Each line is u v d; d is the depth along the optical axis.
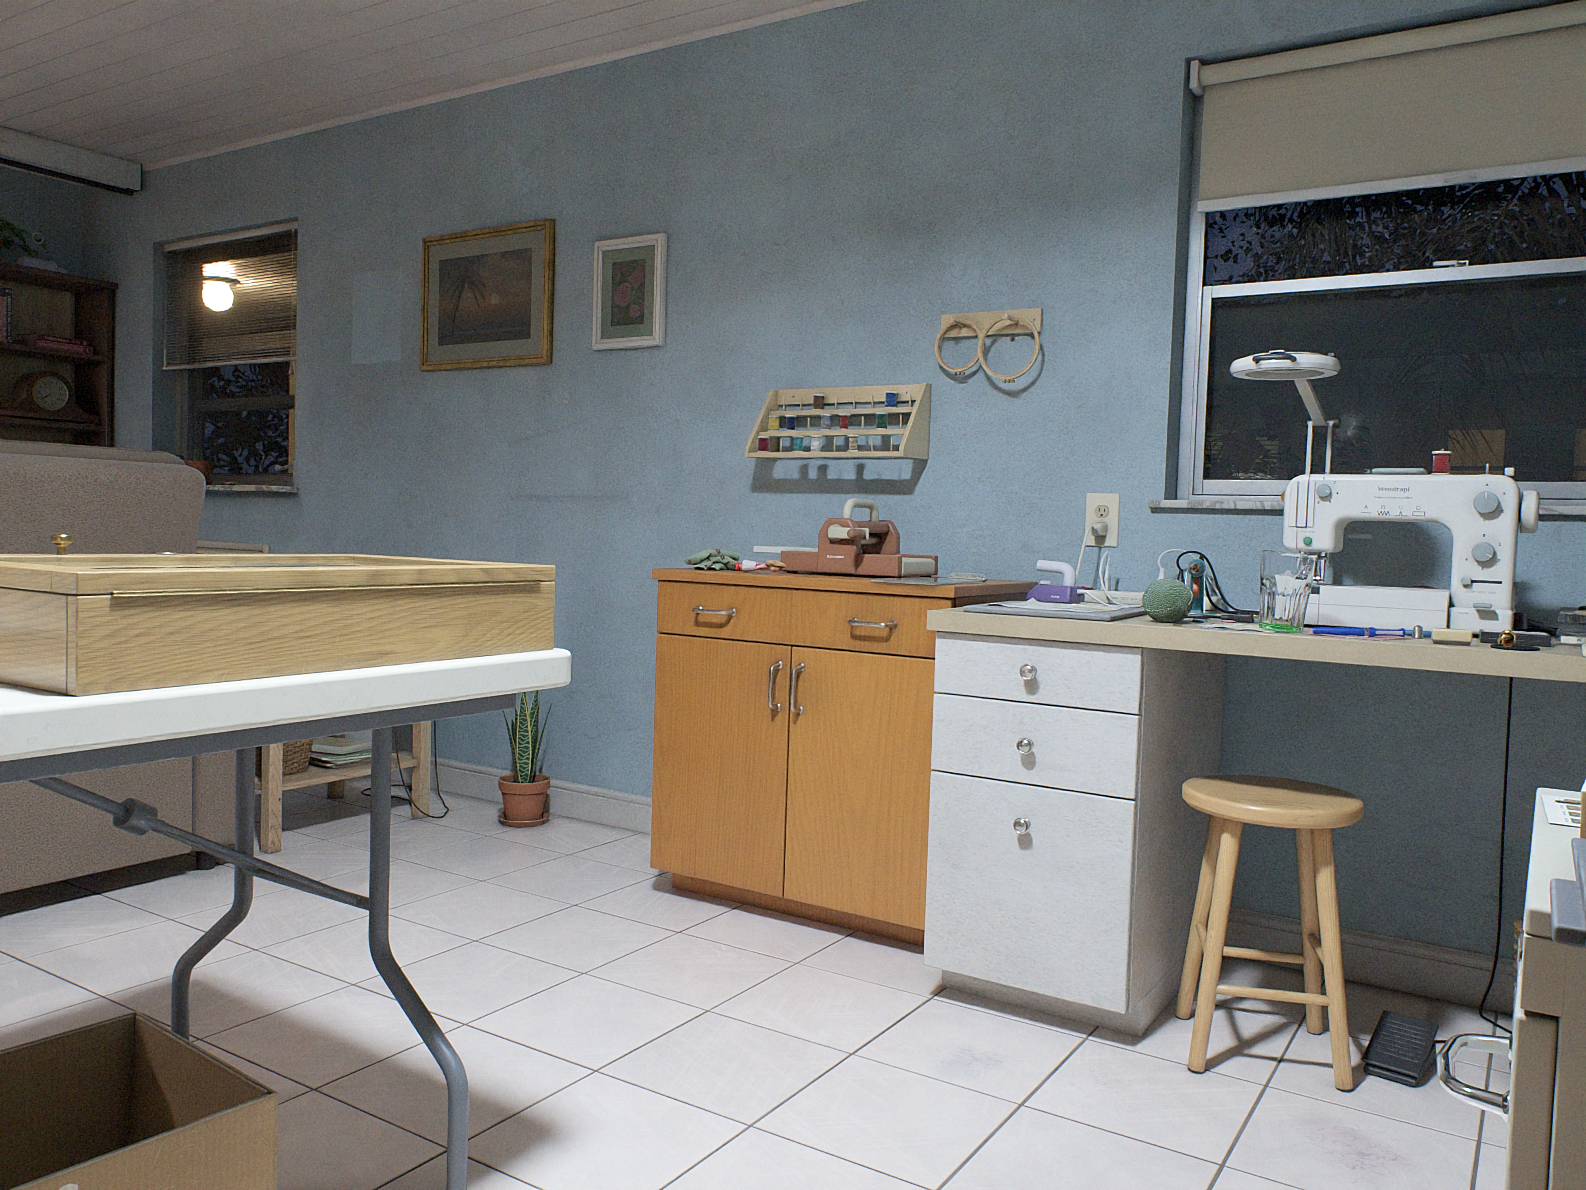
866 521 2.835
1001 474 2.928
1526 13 2.339
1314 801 2.066
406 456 4.081
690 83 3.407
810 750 2.671
